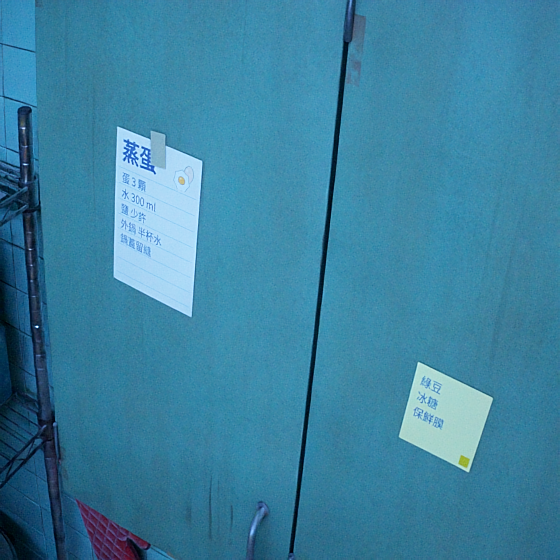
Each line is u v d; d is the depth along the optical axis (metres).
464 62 0.568
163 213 0.756
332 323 0.709
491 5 0.542
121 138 0.748
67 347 0.901
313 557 0.831
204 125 0.699
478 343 0.645
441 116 0.592
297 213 0.685
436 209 0.622
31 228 1.193
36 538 1.683
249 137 0.681
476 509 0.706
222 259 0.743
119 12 0.698
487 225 0.605
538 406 0.638
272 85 0.652
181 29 0.674
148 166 0.745
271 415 0.784
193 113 0.700
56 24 0.739
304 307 0.717
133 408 0.881
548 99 0.546
